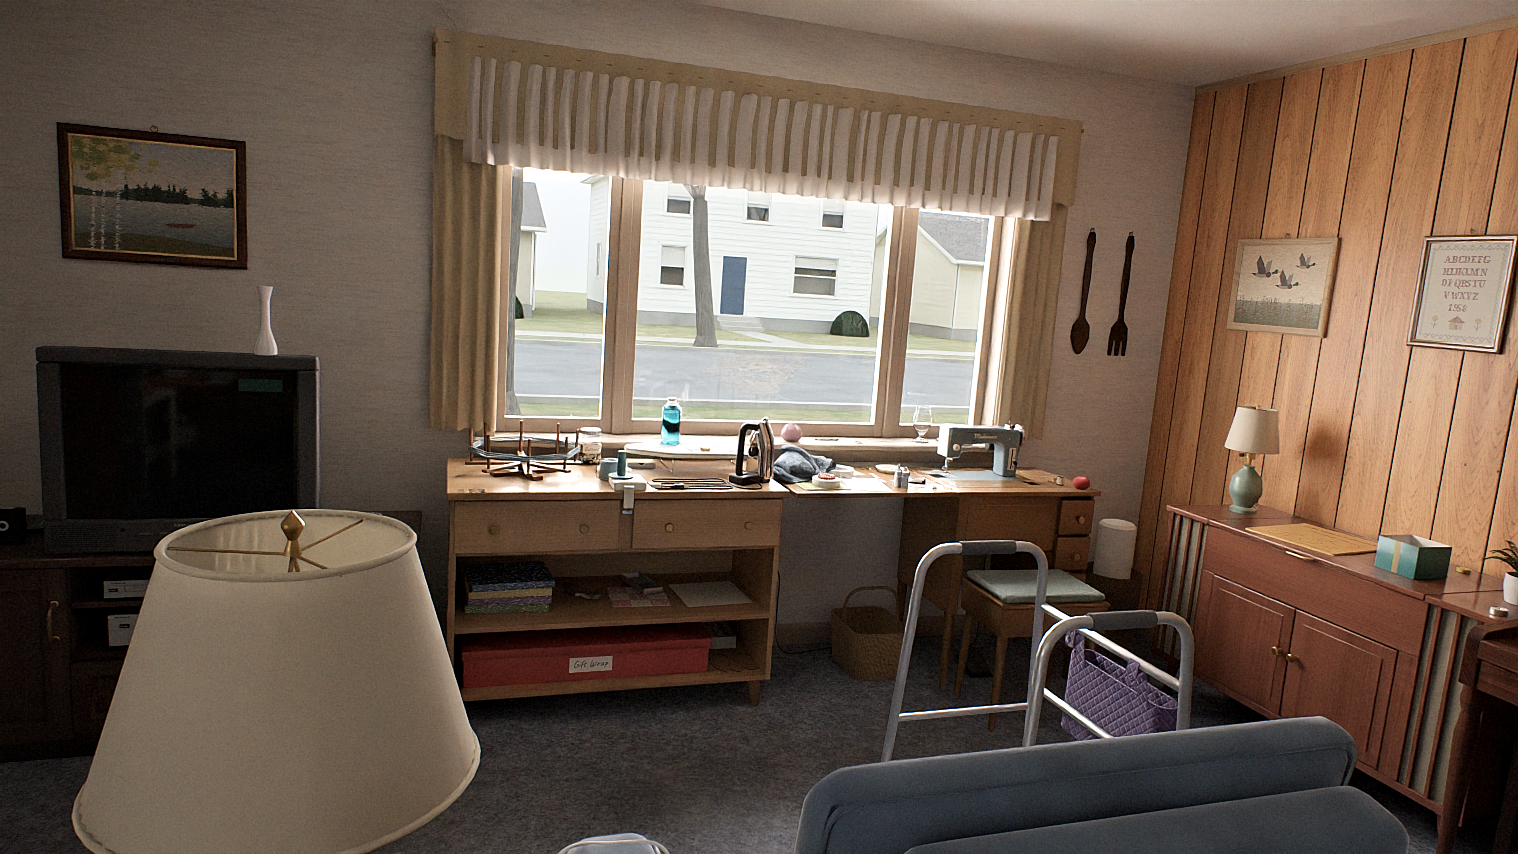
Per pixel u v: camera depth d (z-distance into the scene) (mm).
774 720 3216
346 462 3254
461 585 3292
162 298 3001
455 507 2830
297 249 3099
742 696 3382
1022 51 3707
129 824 749
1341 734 950
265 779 750
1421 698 2646
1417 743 2659
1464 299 2988
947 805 801
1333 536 3228
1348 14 2973
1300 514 3552
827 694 3449
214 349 3071
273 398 2675
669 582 3482
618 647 3136
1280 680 3088
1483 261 2934
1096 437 4227
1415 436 3138
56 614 2574
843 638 3657
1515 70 2864
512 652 3025
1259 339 3746
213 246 3014
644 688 3390
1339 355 3410
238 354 2629
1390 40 3215
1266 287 3710
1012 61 3796
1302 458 3549
